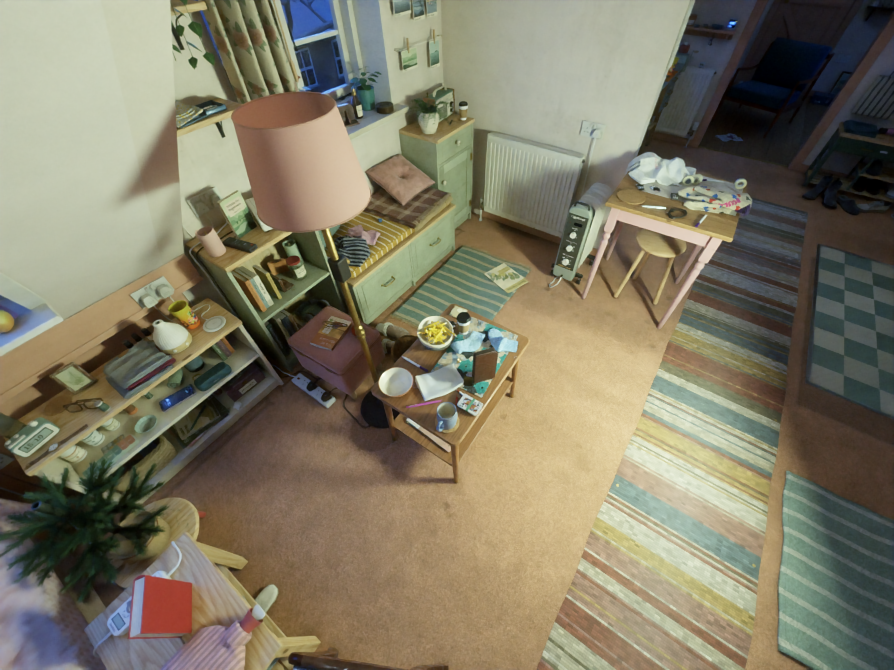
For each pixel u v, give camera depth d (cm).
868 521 161.9
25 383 138.7
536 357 226.0
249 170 89.8
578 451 187.1
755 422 194.8
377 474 181.6
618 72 202.7
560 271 257.1
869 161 317.3
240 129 82.6
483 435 193.8
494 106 256.6
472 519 167.5
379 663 135.9
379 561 157.4
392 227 234.8
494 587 150.6
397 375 155.0
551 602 146.9
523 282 267.6
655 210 192.4
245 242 166.2
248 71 151.9
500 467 182.6
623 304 253.9
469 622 143.3
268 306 194.0
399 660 136.3
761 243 295.0
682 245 220.4
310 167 87.2
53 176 73.6
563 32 205.3
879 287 260.1
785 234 302.3
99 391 148.7
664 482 175.8
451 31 240.1
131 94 68.9
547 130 246.2
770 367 217.3
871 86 305.7
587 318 246.1
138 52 62.1
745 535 160.3
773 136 428.1
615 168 236.9
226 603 112.4
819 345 227.4
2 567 108.0
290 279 208.6
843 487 172.6
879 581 147.8
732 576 150.7
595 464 182.6
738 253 287.2
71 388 146.1
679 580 150.3
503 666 134.7
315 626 143.3
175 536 144.3
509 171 272.4
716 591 147.5
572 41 205.6
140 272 151.8
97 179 83.5
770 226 309.9
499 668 134.3
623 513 167.4
